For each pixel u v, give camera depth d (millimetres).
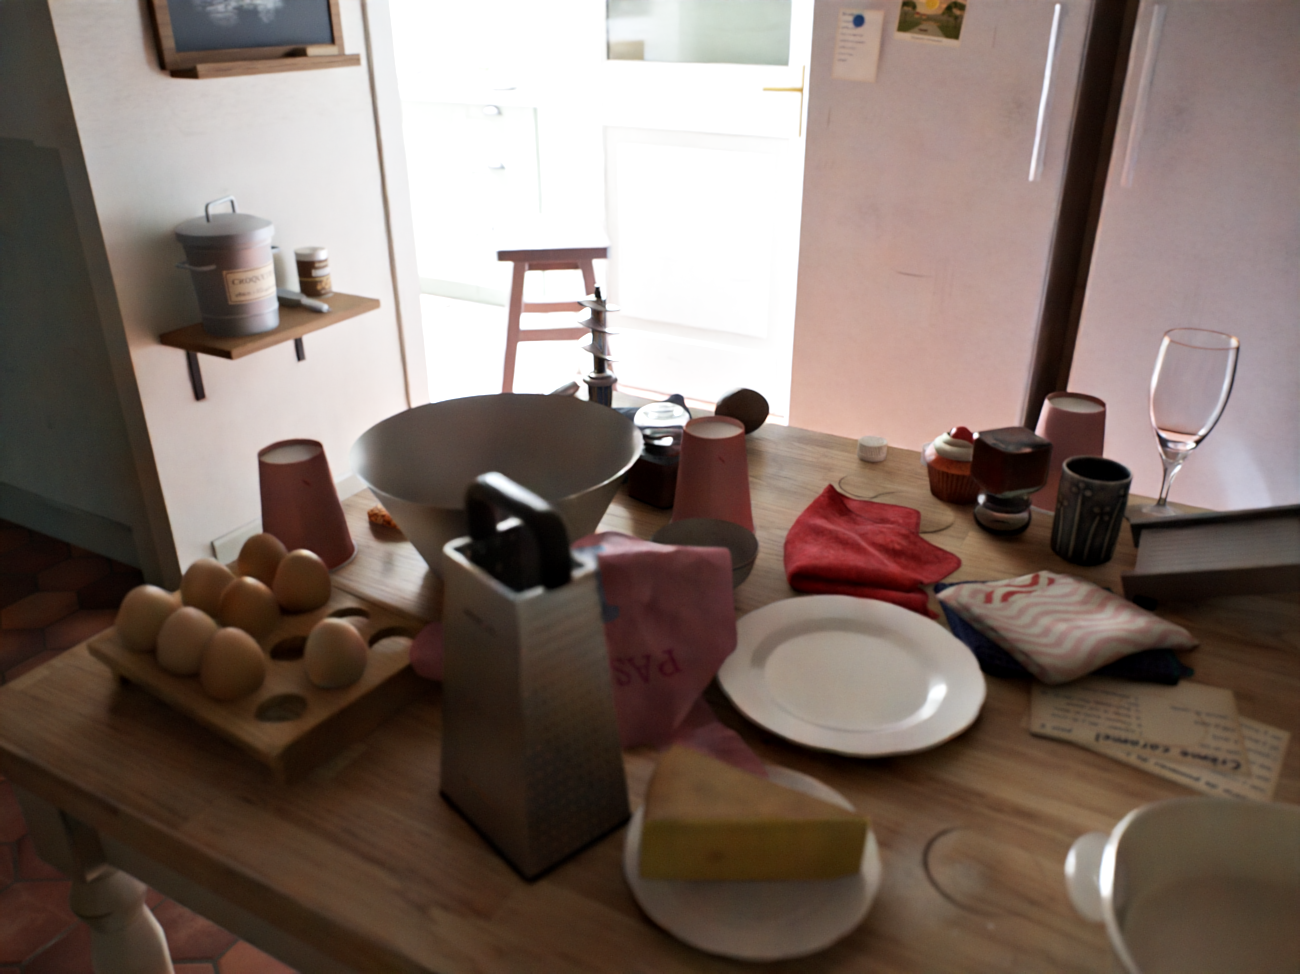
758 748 750
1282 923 600
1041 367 2607
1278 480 2244
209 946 1523
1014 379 2427
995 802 701
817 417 2716
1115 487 936
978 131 2255
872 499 1115
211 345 2103
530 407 1068
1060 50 2074
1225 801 620
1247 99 2007
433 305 4504
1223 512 964
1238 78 2001
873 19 2269
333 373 2641
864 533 1009
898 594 903
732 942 580
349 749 749
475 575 597
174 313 2195
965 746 752
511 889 633
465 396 1062
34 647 2213
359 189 2587
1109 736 756
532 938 600
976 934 603
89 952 1514
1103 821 685
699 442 985
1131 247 2206
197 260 2081
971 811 693
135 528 2377
